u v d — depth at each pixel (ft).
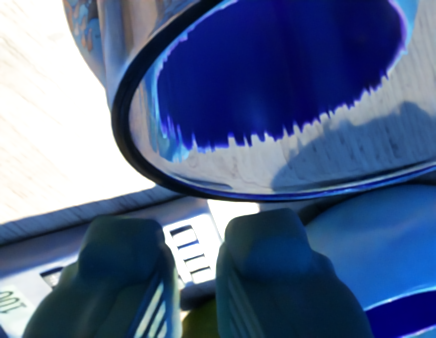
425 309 2.263
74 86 1.528
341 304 0.723
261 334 0.698
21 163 1.692
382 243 1.994
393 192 2.046
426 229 2.004
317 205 2.111
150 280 0.747
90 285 0.749
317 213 2.147
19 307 2.052
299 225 0.758
